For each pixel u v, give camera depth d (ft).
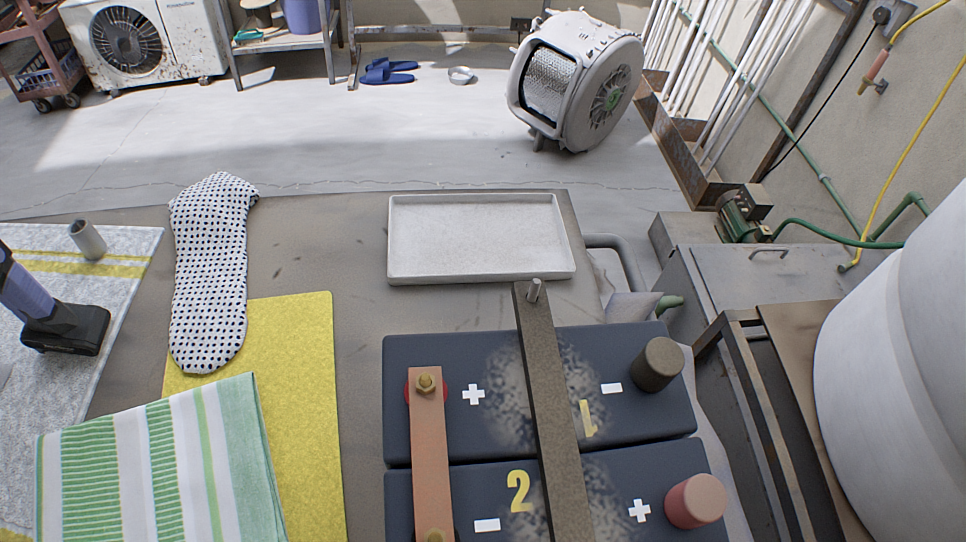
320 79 7.044
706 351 2.862
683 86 6.534
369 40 7.825
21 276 1.064
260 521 1.065
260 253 1.636
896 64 3.284
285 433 1.262
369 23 7.553
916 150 3.228
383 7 7.343
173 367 1.334
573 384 0.862
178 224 1.576
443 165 5.985
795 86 4.671
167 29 5.976
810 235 4.706
